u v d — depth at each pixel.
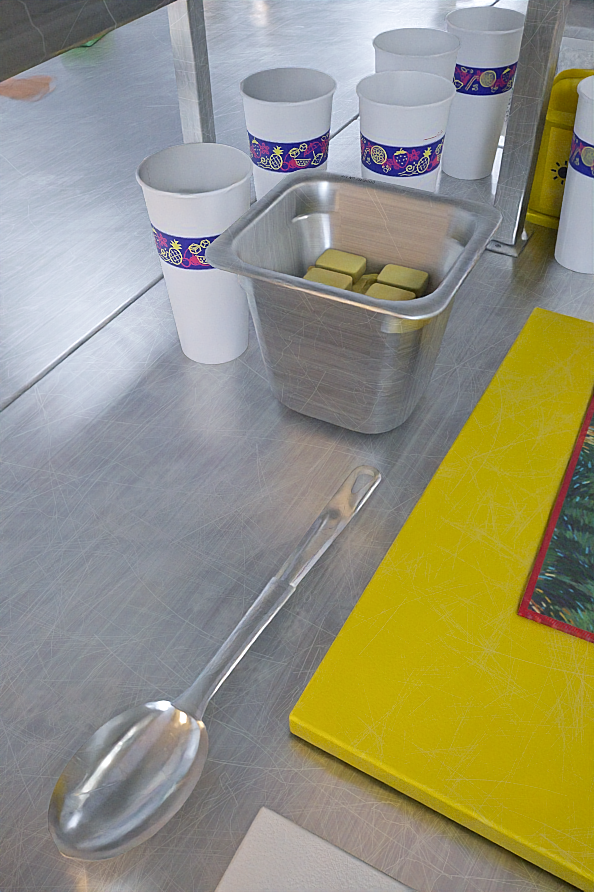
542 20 0.671
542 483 0.552
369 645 0.462
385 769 0.411
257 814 0.406
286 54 1.258
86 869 0.399
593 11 1.384
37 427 0.638
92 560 0.540
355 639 0.465
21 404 0.659
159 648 0.490
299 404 0.621
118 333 0.728
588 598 0.479
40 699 0.467
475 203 0.583
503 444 0.580
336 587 0.520
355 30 1.336
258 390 0.665
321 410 0.614
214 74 1.201
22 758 0.441
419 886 0.390
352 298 0.497
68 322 0.742
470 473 0.560
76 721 0.456
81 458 0.611
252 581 0.525
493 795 0.399
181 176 0.639
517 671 0.448
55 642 0.494
